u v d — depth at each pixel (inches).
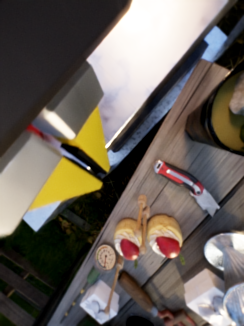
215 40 26.68
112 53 7.70
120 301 14.26
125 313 14.53
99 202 50.24
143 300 11.72
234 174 8.53
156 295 12.75
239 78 3.94
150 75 7.50
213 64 7.44
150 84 7.61
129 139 36.01
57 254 63.61
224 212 9.27
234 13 29.15
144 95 7.83
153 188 10.15
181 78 28.14
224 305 6.71
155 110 32.62
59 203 11.69
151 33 7.01
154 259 11.77
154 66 7.34
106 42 7.64
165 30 6.83
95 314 12.70
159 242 8.53
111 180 47.12
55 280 64.92
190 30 6.58
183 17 6.53
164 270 11.79
